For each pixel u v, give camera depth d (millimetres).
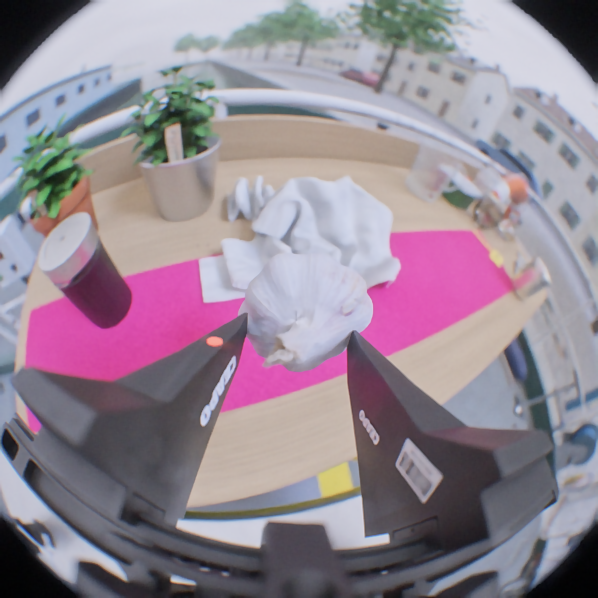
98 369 164
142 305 207
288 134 361
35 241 1022
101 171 255
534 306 374
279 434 181
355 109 370
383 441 58
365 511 55
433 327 265
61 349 157
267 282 92
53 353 150
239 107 2033
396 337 247
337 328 90
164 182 212
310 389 207
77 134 181
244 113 2108
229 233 280
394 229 351
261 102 313
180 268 238
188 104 155
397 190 429
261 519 205
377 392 66
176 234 265
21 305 766
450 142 489
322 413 197
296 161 406
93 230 127
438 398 222
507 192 627
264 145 368
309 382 206
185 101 179
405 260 313
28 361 129
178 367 52
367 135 403
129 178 302
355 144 420
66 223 114
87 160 218
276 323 89
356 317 94
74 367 155
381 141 424
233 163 369
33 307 163
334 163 432
